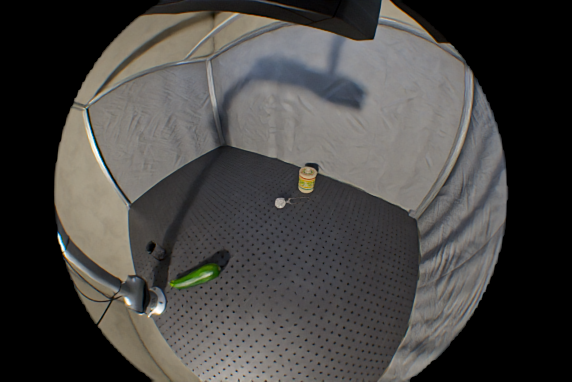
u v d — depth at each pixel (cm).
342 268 34.0
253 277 33.4
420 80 16.8
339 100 43.1
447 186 24.3
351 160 56.2
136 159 52.4
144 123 48.2
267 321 23.9
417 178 38.3
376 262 33.4
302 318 24.3
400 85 23.8
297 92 51.0
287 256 38.5
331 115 49.6
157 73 36.1
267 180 67.6
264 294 29.7
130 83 24.0
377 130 41.1
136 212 50.5
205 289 29.1
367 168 53.5
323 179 67.2
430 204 35.0
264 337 20.3
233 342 18.2
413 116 27.6
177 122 69.2
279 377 10.3
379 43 17.1
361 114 41.3
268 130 74.7
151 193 63.2
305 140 64.8
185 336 15.9
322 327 21.7
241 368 11.9
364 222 46.0
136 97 33.8
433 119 21.4
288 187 63.0
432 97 17.0
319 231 44.7
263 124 73.7
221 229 45.9
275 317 24.8
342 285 30.1
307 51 34.5
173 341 12.8
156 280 27.2
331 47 28.9
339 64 32.7
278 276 33.7
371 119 40.2
